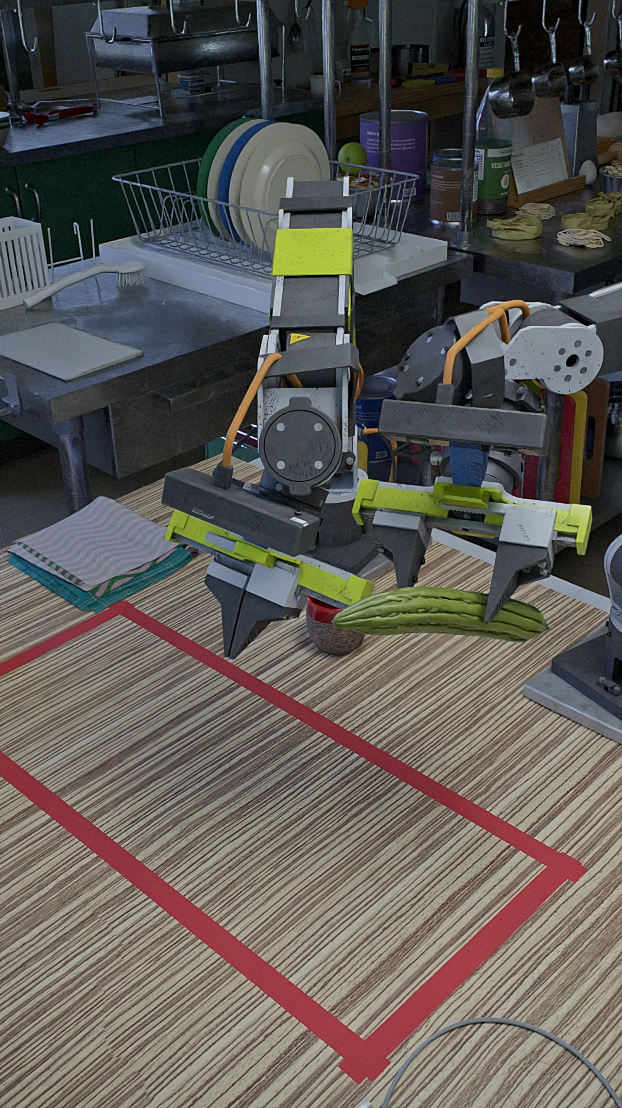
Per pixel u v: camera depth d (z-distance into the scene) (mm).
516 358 851
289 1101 757
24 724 1116
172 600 1308
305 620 1263
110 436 1702
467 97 2104
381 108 2260
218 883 926
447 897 906
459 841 959
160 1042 799
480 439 801
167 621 1270
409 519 866
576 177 2604
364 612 800
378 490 899
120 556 1368
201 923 890
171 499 851
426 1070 774
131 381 1681
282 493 884
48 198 3181
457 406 810
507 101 2108
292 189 1064
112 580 1327
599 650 1145
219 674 1179
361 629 804
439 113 4399
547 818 980
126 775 1045
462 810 992
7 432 3352
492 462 864
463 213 2212
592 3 5782
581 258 2129
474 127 2131
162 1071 779
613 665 1093
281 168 1984
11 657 1217
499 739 1074
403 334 2110
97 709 1133
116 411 1686
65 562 1359
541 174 2556
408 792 1014
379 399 2739
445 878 924
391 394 2750
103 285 2068
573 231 2228
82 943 877
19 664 1205
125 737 1093
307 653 1207
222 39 3537
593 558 2867
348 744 1074
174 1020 814
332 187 1066
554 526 840
